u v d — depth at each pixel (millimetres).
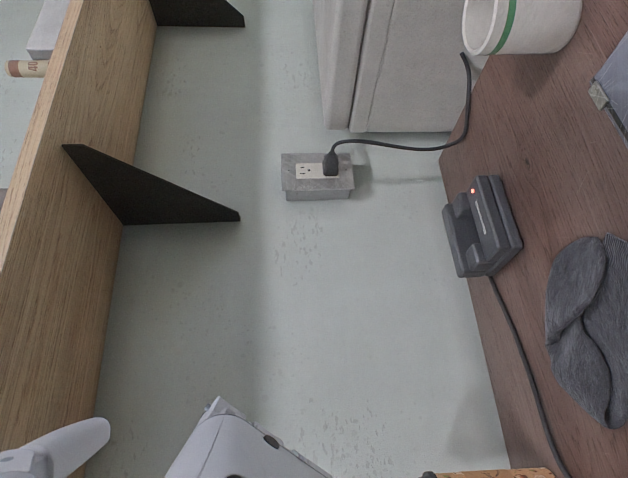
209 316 665
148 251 704
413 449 605
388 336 680
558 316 441
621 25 375
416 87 731
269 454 109
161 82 881
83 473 546
